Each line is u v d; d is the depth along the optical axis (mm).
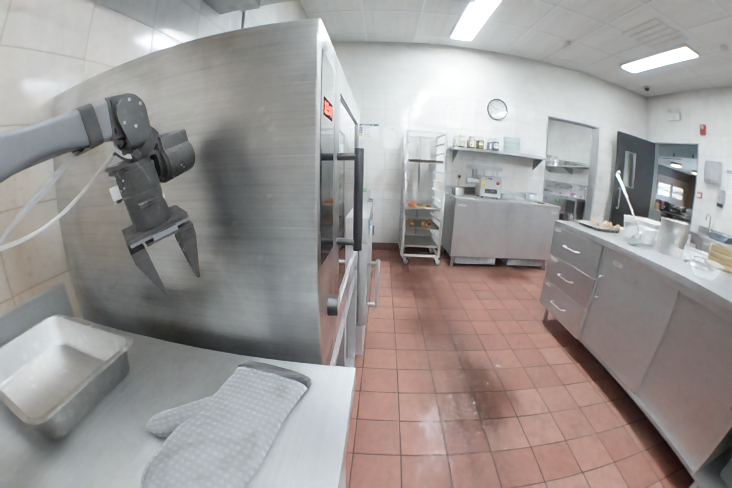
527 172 3600
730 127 1421
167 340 587
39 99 391
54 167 487
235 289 527
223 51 400
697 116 1972
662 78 2112
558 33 2201
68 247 549
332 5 2335
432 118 3530
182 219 383
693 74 1573
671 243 1041
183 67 411
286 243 491
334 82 546
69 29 397
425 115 3528
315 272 502
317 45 392
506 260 3422
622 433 933
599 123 3232
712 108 1651
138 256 348
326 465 307
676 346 784
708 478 351
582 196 5216
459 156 3642
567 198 4904
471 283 2954
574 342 1789
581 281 1591
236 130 441
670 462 636
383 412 1326
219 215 487
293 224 480
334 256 675
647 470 670
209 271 521
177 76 416
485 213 3186
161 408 359
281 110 427
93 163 476
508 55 3143
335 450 330
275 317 536
